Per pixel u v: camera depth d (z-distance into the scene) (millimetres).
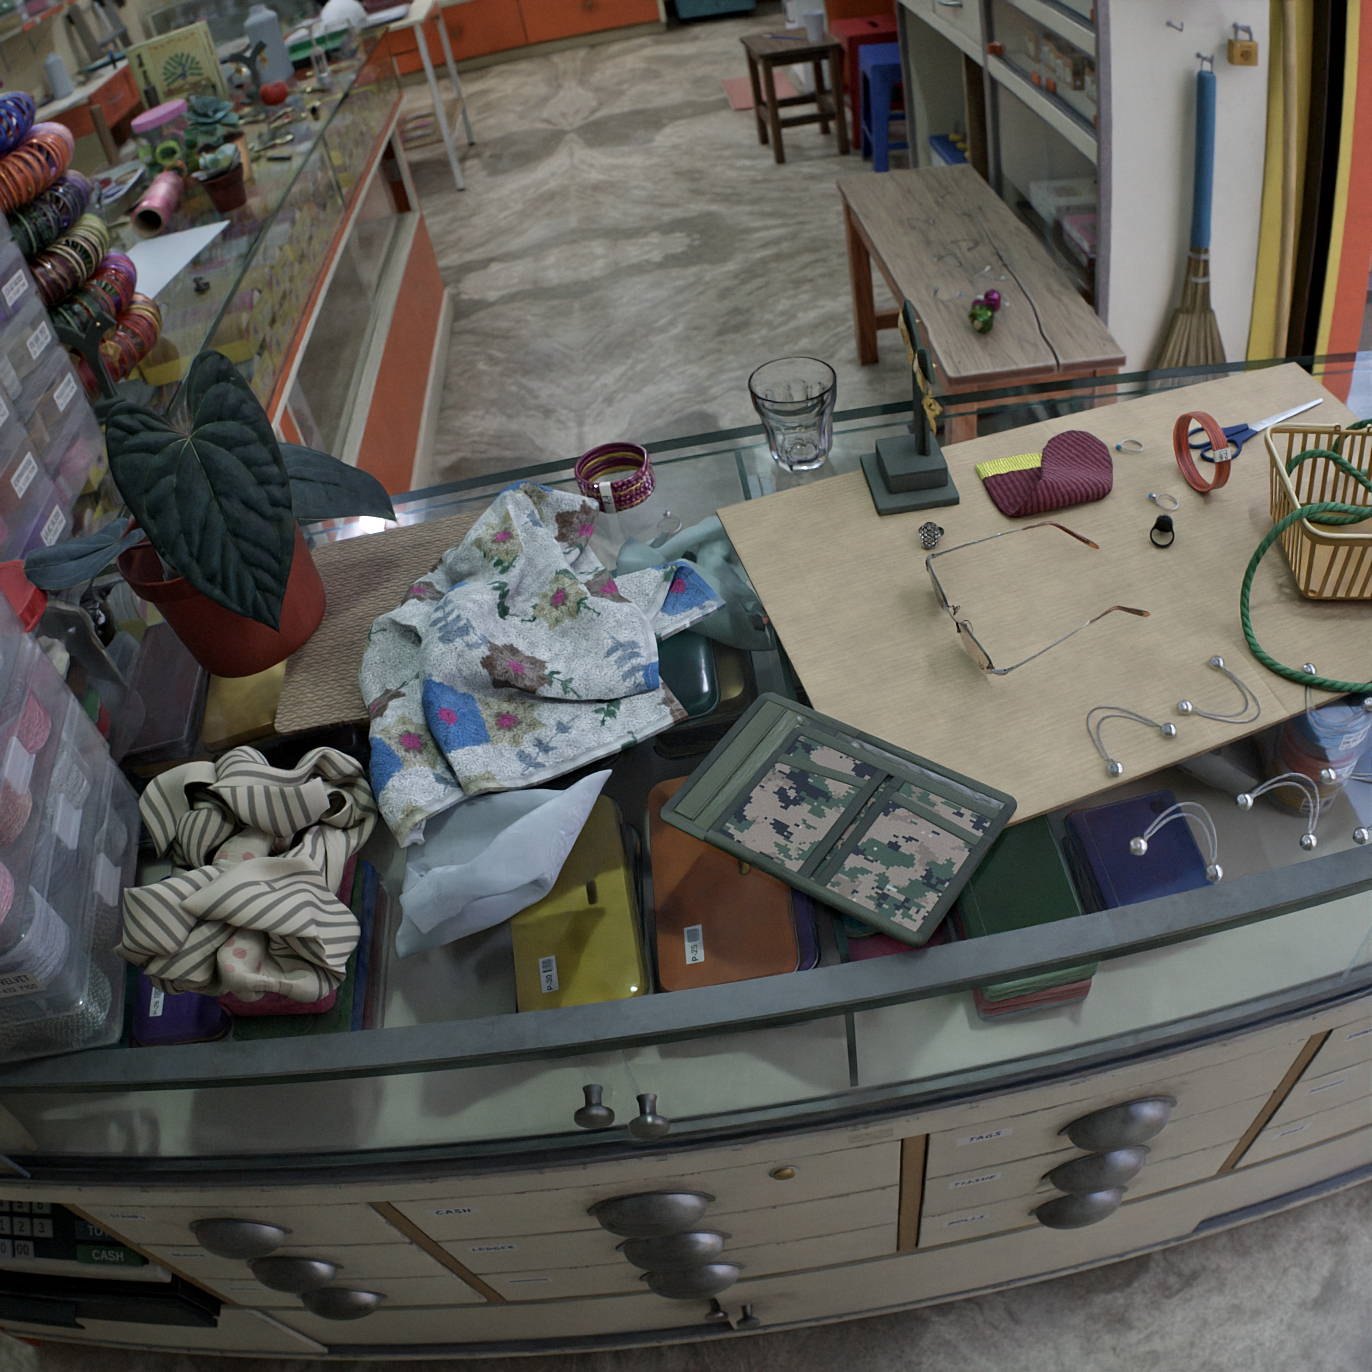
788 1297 1171
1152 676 761
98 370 1259
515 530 900
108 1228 913
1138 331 2024
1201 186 1753
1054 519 886
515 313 3339
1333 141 1690
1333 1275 1225
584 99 4819
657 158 4092
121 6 4677
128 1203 852
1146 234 1873
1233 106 1677
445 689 804
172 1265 989
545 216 3847
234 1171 831
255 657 899
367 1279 1014
